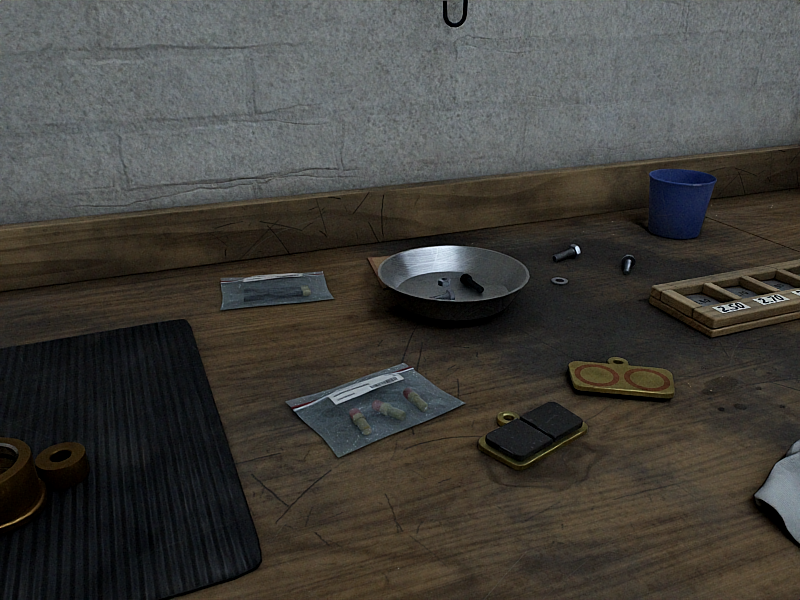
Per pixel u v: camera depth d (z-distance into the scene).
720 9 0.848
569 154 0.845
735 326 0.563
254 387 0.488
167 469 0.398
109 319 0.590
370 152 0.748
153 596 0.315
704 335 0.563
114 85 0.631
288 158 0.717
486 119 0.785
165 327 0.565
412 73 0.732
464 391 0.483
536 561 0.339
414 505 0.376
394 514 0.369
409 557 0.341
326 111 0.713
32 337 0.559
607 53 0.812
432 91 0.748
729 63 0.884
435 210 0.781
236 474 0.395
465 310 0.556
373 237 0.765
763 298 0.586
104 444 0.420
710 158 0.905
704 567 0.335
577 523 0.363
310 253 0.739
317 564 0.337
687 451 0.420
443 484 0.392
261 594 0.320
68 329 0.572
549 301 0.625
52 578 0.324
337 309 0.609
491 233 0.801
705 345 0.547
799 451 0.402
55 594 0.315
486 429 0.441
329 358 0.527
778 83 0.927
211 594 0.320
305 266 0.704
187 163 0.681
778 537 0.354
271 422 0.448
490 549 0.346
